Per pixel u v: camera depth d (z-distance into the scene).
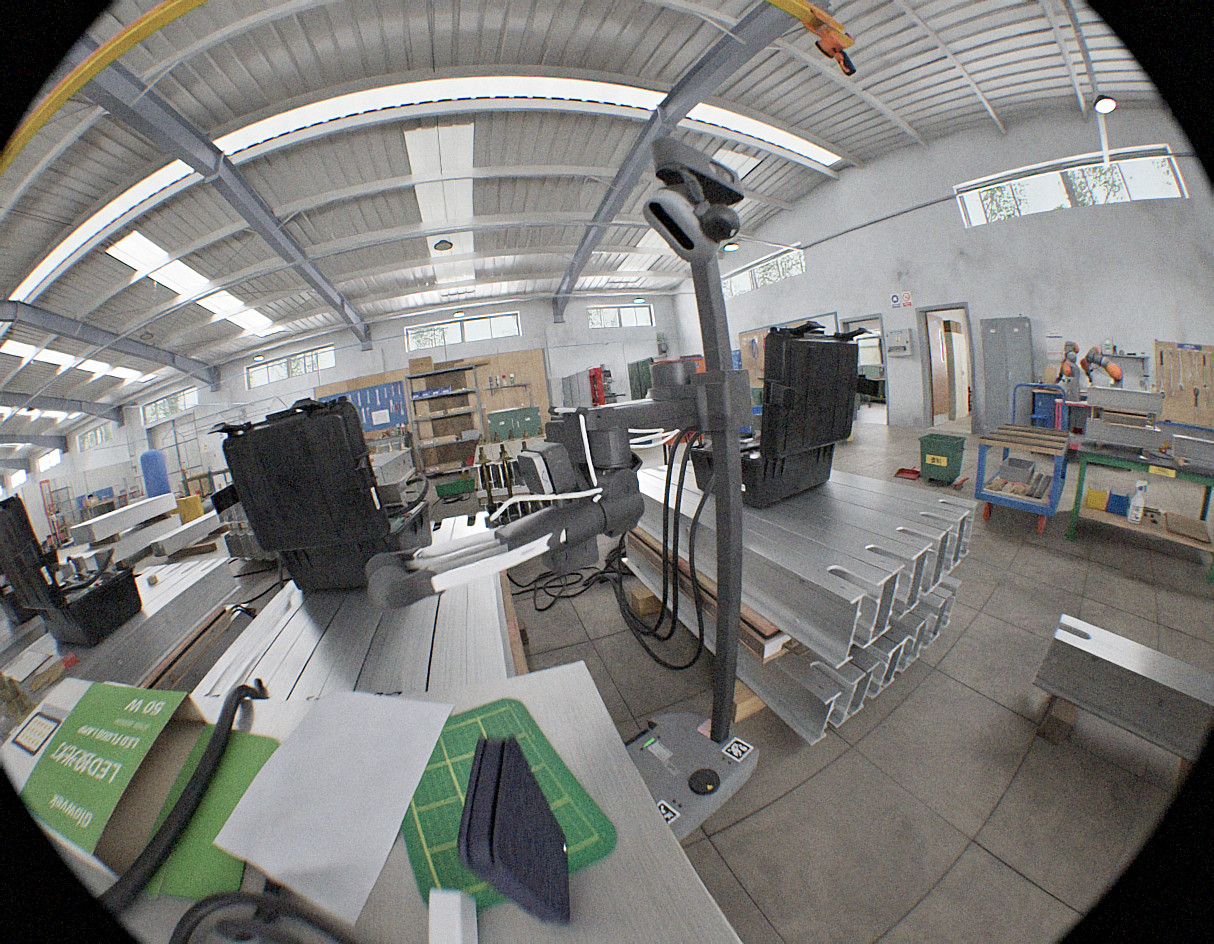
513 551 0.314
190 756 0.166
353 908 0.094
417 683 0.590
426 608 0.884
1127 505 0.712
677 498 1.274
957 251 3.415
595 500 0.394
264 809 0.153
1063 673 0.376
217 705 0.273
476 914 0.119
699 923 0.108
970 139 2.229
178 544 2.607
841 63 1.212
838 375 1.079
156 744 0.147
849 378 1.119
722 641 0.680
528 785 0.160
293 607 0.855
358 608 0.876
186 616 0.851
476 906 0.125
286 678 0.542
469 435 6.054
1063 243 1.662
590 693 0.388
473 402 6.423
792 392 0.904
